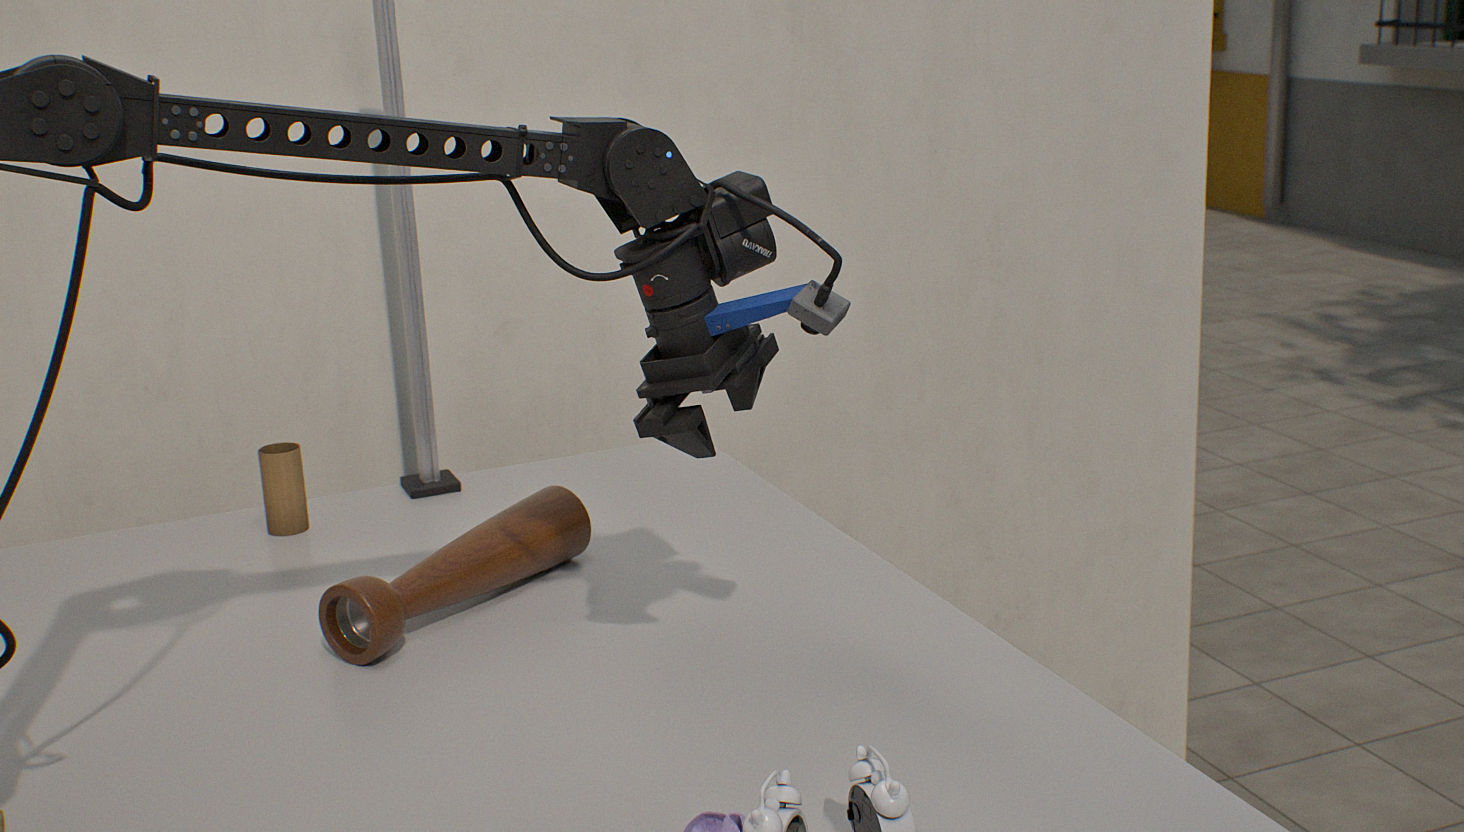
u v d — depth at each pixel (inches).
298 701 56.25
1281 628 147.28
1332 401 215.23
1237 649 143.36
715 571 66.26
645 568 66.86
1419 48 292.90
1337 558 162.81
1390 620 148.20
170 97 43.33
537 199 85.19
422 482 77.17
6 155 41.22
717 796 48.95
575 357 88.03
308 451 83.67
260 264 80.62
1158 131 99.10
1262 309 267.04
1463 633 145.07
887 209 93.22
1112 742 51.30
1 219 75.79
